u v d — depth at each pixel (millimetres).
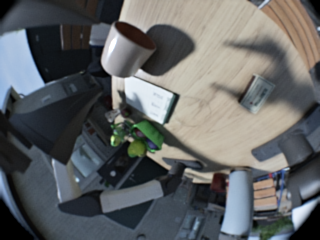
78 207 65
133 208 976
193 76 130
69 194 79
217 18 65
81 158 3193
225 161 187
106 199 121
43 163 530
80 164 2510
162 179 222
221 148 173
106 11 713
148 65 161
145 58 115
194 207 1366
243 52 72
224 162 191
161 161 425
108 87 1738
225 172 213
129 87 213
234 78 97
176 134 229
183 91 154
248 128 115
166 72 151
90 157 5046
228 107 122
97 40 666
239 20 51
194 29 89
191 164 264
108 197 129
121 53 90
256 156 113
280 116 67
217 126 152
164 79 161
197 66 118
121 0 552
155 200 1264
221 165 204
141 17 107
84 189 794
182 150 259
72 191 91
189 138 212
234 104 114
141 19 110
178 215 1143
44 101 1035
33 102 791
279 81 54
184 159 288
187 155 262
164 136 264
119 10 654
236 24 57
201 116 161
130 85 207
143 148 229
